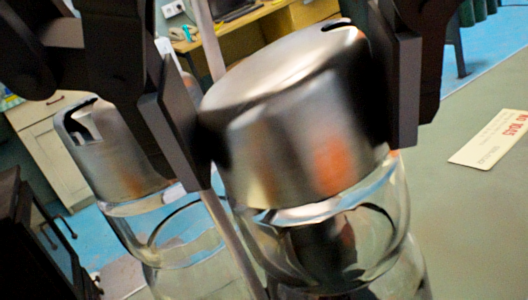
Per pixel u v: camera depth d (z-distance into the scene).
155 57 0.106
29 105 2.570
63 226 2.780
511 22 3.191
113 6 0.077
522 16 3.221
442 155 0.408
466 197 0.346
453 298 0.270
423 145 0.434
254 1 3.418
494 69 0.526
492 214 0.320
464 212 0.332
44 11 0.102
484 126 0.426
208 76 3.539
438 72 0.104
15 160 3.044
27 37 0.087
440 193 0.361
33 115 2.594
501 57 2.728
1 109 2.492
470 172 0.372
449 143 0.421
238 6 3.257
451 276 0.285
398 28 0.095
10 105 2.508
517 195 0.328
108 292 1.983
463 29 3.412
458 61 2.615
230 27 2.840
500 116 0.429
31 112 2.585
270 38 3.515
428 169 0.396
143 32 0.088
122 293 1.940
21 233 1.241
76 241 2.538
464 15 2.494
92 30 0.085
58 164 2.741
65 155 2.746
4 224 1.183
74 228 2.699
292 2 3.028
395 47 0.094
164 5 3.236
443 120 0.463
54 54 0.094
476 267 0.284
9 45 0.086
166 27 3.284
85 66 0.096
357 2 3.194
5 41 0.086
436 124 0.461
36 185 3.152
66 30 0.098
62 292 1.355
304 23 3.101
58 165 2.742
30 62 0.089
